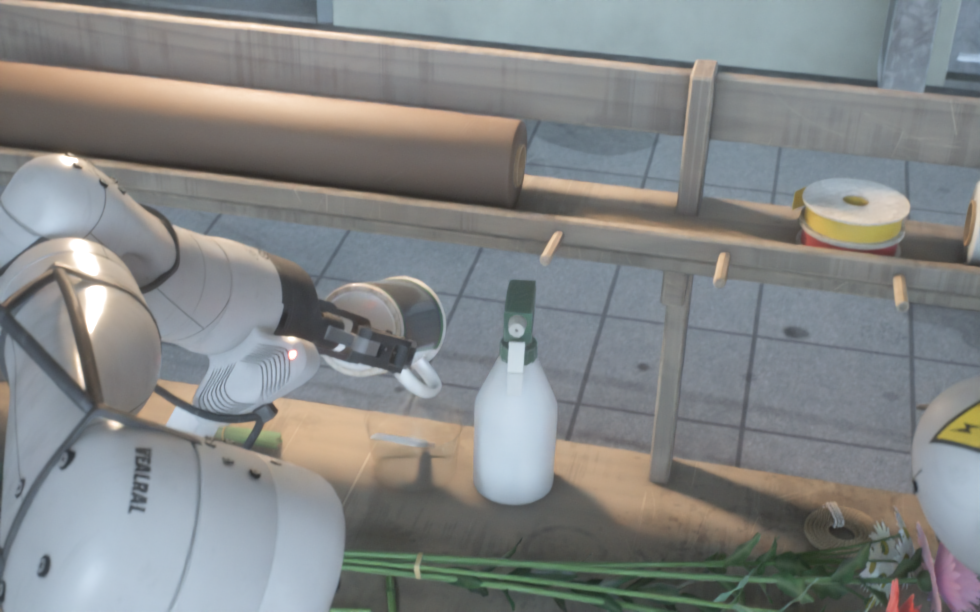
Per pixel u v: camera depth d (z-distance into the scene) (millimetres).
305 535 499
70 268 647
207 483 485
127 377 607
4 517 519
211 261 849
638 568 1241
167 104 1267
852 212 1172
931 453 474
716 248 1174
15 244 739
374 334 947
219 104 1260
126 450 477
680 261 1187
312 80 1313
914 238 1231
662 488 1406
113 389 587
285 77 1317
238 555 481
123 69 1352
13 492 517
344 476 1409
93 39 1343
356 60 1293
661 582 1285
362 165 1236
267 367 878
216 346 883
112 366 591
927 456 475
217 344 881
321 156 1241
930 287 1149
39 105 1286
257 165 1262
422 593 1264
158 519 467
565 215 1252
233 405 891
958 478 464
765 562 1194
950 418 473
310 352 878
